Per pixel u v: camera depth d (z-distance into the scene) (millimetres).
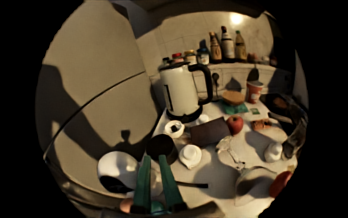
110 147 175
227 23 215
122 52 231
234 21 182
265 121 149
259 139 134
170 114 342
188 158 158
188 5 199
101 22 91
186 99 272
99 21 81
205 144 197
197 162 155
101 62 156
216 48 294
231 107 279
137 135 300
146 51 457
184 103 278
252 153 120
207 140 200
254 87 212
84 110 117
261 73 239
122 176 64
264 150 100
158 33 363
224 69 322
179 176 153
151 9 241
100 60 150
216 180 115
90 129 128
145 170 78
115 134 203
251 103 260
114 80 213
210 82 229
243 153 136
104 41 142
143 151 315
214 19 228
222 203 60
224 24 228
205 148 199
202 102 289
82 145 95
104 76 175
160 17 285
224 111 294
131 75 292
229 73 324
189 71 247
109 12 90
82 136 102
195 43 366
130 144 255
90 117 133
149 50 450
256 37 172
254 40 197
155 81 463
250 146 138
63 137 50
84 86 116
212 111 319
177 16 270
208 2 146
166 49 426
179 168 172
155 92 510
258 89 200
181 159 171
